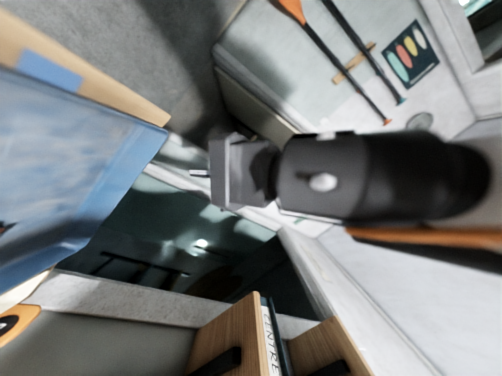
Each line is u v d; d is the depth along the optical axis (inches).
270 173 3.49
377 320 32.40
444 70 45.96
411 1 37.71
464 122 54.75
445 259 2.53
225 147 4.09
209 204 49.65
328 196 2.36
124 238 57.39
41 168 3.65
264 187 3.52
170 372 10.05
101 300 11.18
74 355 8.68
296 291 58.18
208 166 49.40
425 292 34.18
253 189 3.94
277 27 36.53
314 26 37.36
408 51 42.32
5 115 2.50
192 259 67.01
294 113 45.23
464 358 25.64
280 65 39.95
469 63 42.73
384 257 45.03
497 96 45.97
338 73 41.95
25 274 5.57
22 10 13.97
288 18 36.08
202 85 45.06
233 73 41.18
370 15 37.85
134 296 12.51
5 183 3.29
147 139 5.31
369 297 40.78
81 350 8.96
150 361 10.01
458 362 25.77
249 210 55.50
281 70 40.47
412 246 2.70
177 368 10.39
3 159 2.94
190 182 47.71
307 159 2.50
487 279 29.58
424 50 42.73
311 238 70.15
